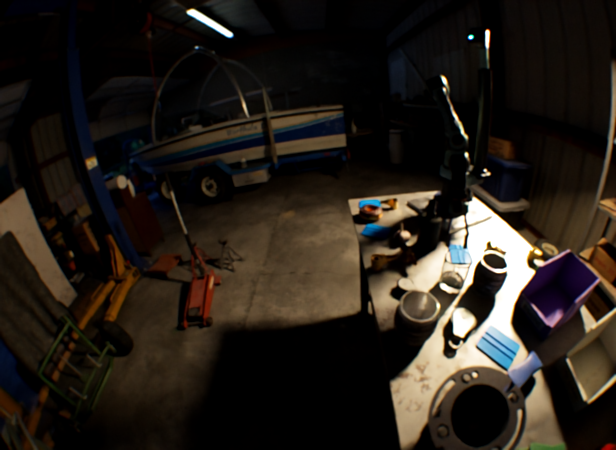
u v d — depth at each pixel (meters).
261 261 2.156
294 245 2.332
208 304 1.614
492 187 1.920
